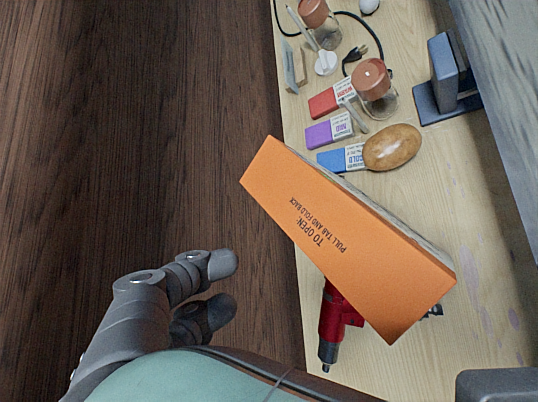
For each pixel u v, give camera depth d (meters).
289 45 0.675
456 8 0.324
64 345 0.243
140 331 0.074
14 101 0.251
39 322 0.233
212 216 0.435
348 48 0.563
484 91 0.292
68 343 0.246
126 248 0.309
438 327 0.388
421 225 0.423
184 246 0.377
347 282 0.188
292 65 0.643
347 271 0.190
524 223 0.255
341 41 0.578
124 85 0.352
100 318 0.272
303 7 0.503
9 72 0.253
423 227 0.421
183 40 0.468
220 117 0.509
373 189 0.481
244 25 0.672
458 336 0.372
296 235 0.222
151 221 0.342
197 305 0.143
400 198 0.449
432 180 0.424
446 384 0.371
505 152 0.272
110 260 0.292
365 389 0.434
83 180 0.286
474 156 0.395
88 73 0.315
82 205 0.280
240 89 0.591
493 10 0.299
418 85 0.449
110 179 0.310
